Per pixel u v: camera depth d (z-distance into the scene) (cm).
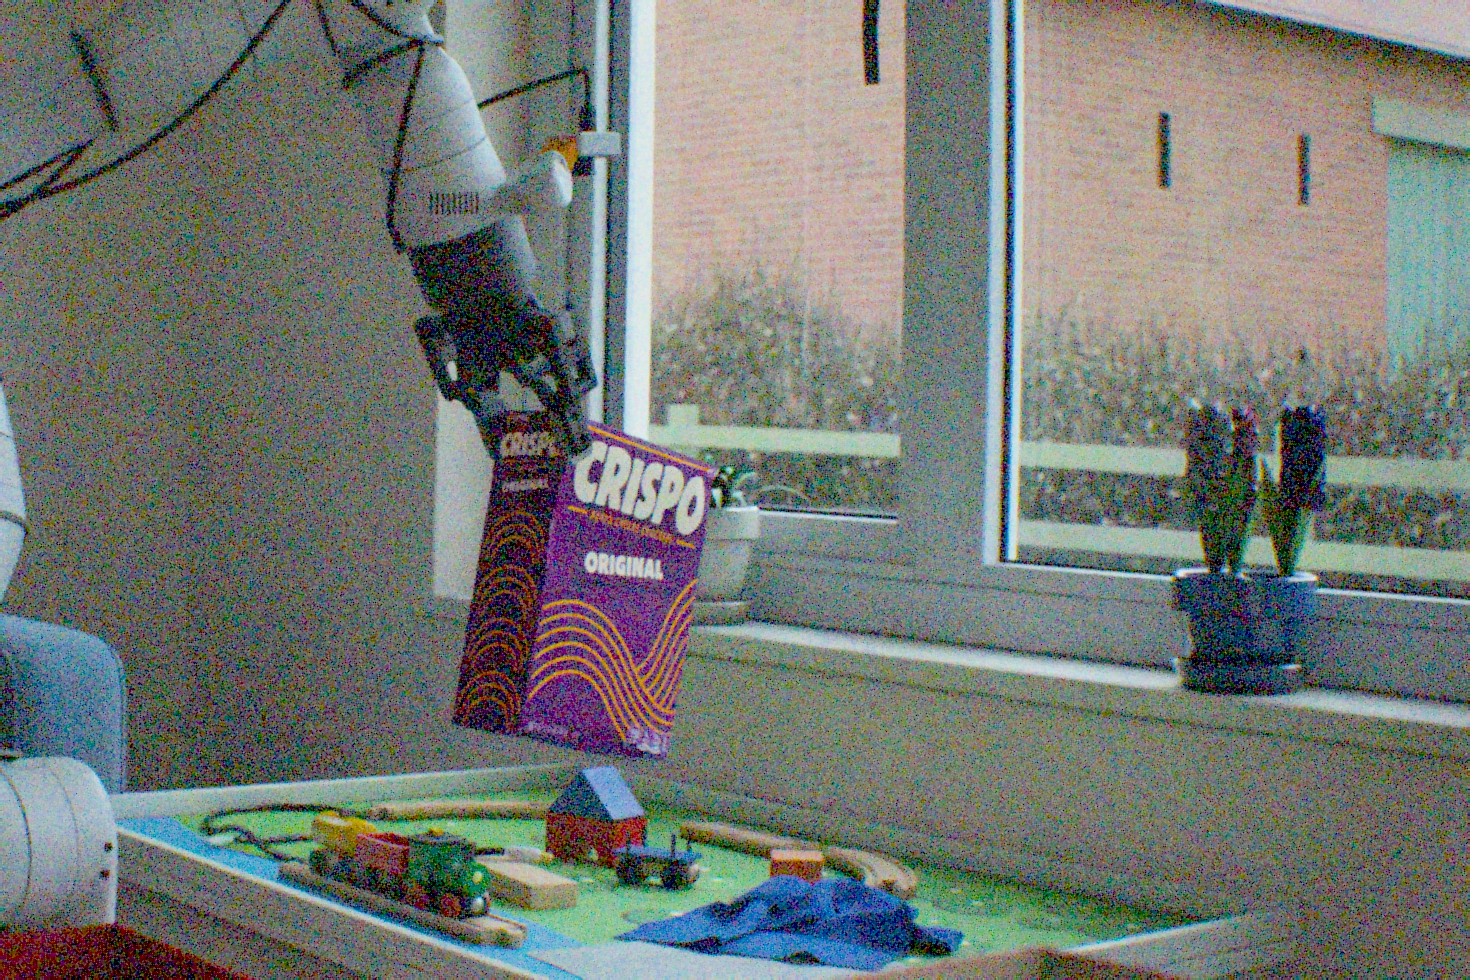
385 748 285.3
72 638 229.0
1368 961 169.8
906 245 231.6
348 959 169.6
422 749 278.6
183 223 326.4
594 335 274.8
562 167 154.2
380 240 287.5
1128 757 190.6
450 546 278.3
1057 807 197.0
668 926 176.3
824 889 175.7
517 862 192.0
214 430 321.9
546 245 279.2
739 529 239.3
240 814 223.7
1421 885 166.1
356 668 291.0
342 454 294.2
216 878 186.2
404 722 281.9
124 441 322.5
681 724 239.2
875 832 209.4
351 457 292.5
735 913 179.2
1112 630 207.2
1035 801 199.2
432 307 155.6
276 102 309.0
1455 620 177.2
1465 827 163.1
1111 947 160.3
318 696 298.4
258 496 311.6
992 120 220.5
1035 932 174.8
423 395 279.3
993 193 220.7
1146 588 204.1
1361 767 171.1
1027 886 192.6
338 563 294.8
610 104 275.0
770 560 246.0
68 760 134.7
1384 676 182.6
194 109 143.3
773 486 241.9
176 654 327.2
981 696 204.9
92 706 226.5
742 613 240.7
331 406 296.5
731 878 196.3
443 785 237.4
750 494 242.7
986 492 220.9
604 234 275.2
